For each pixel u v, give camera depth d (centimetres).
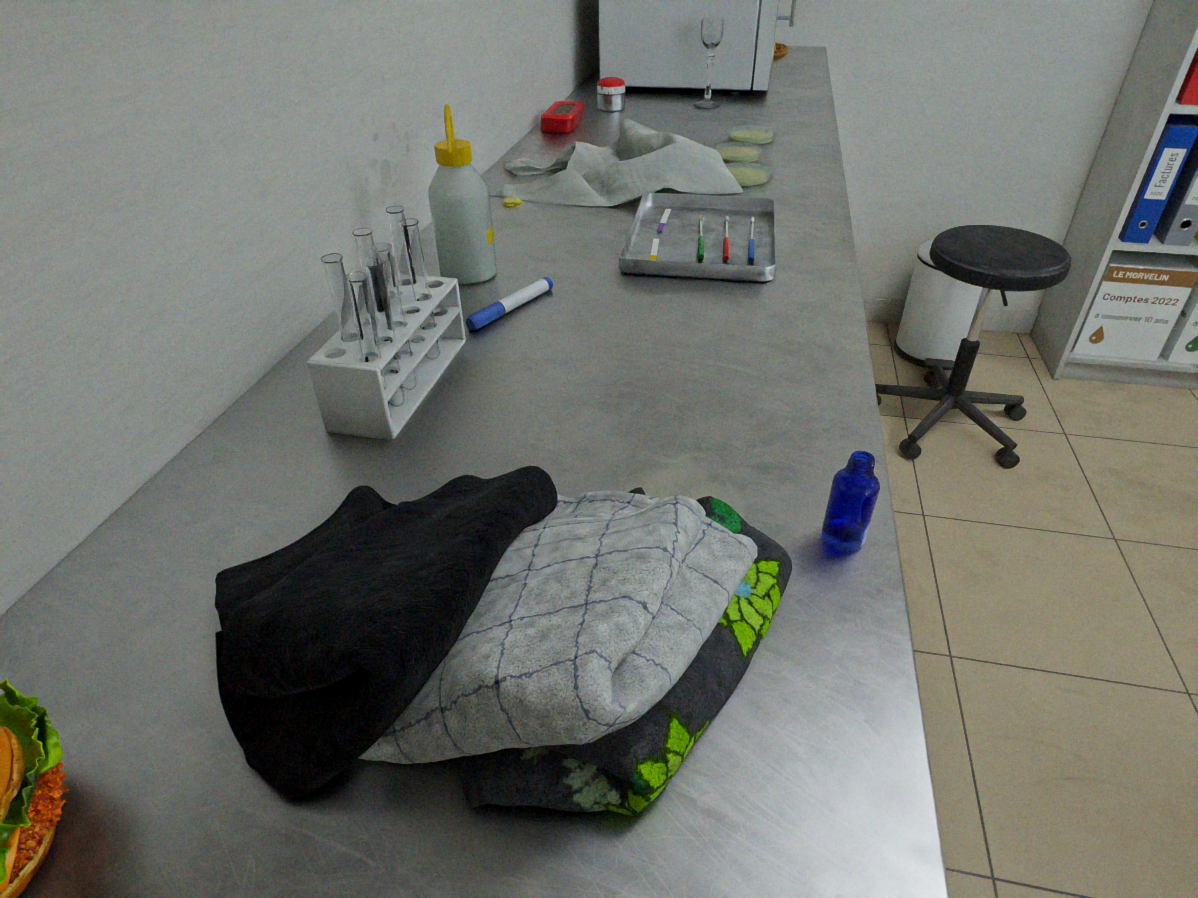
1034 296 260.7
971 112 231.6
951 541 184.8
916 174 245.4
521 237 107.0
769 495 61.3
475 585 44.1
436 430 69.2
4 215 49.5
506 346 81.7
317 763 40.3
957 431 221.5
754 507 60.1
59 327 54.4
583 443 67.3
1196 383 236.4
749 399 72.7
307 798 41.4
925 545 183.8
